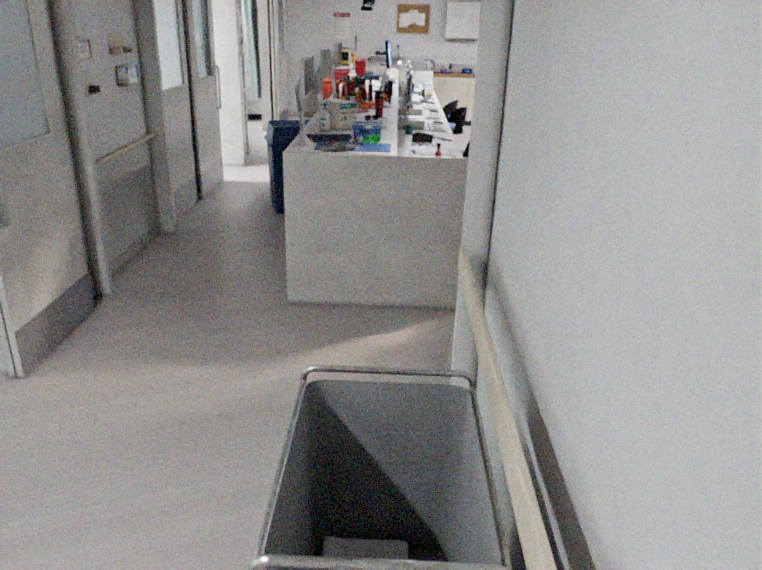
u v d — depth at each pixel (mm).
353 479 2172
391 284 4398
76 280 4033
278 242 5659
